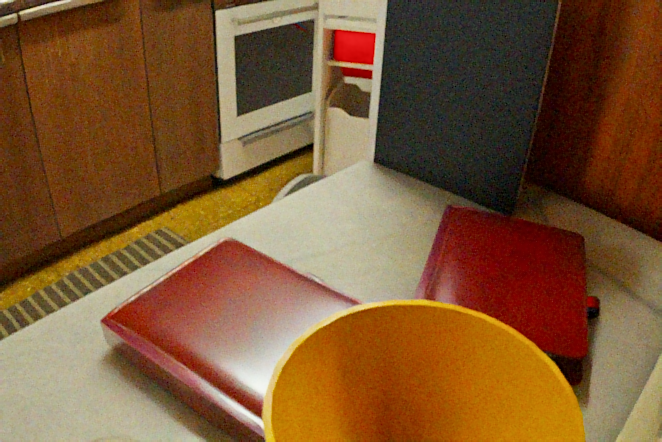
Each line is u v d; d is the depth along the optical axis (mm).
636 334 357
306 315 327
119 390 308
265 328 317
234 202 2162
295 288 347
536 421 186
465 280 359
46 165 1603
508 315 332
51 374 313
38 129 1531
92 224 1895
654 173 454
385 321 218
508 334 207
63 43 1468
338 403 205
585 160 500
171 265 403
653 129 439
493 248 388
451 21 425
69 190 1703
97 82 1611
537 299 345
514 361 203
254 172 2361
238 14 1871
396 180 517
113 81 1651
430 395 216
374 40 1934
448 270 368
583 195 516
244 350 303
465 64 435
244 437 274
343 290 388
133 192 1899
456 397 213
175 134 1925
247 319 322
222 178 2197
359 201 484
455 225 413
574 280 362
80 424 286
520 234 404
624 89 444
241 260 367
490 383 207
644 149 453
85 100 1608
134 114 1764
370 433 212
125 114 1738
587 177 506
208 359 297
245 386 283
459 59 436
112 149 1760
